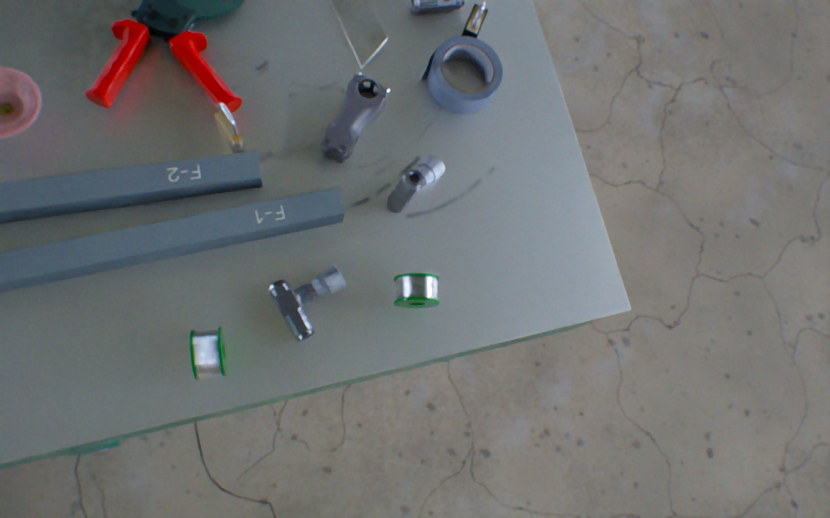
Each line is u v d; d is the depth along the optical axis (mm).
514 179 1029
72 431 825
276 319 907
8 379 825
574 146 1064
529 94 1072
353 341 920
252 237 912
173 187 884
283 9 1025
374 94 1010
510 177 1028
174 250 874
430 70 1016
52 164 900
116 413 839
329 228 953
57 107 921
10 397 820
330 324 919
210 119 959
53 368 838
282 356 896
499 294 977
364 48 1030
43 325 848
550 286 996
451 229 988
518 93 1068
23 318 846
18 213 850
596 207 1044
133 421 841
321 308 922
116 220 898
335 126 949
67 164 904
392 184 988
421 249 972
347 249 950
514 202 1019
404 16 1063
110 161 916
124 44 924
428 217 986
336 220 941
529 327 974
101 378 846
